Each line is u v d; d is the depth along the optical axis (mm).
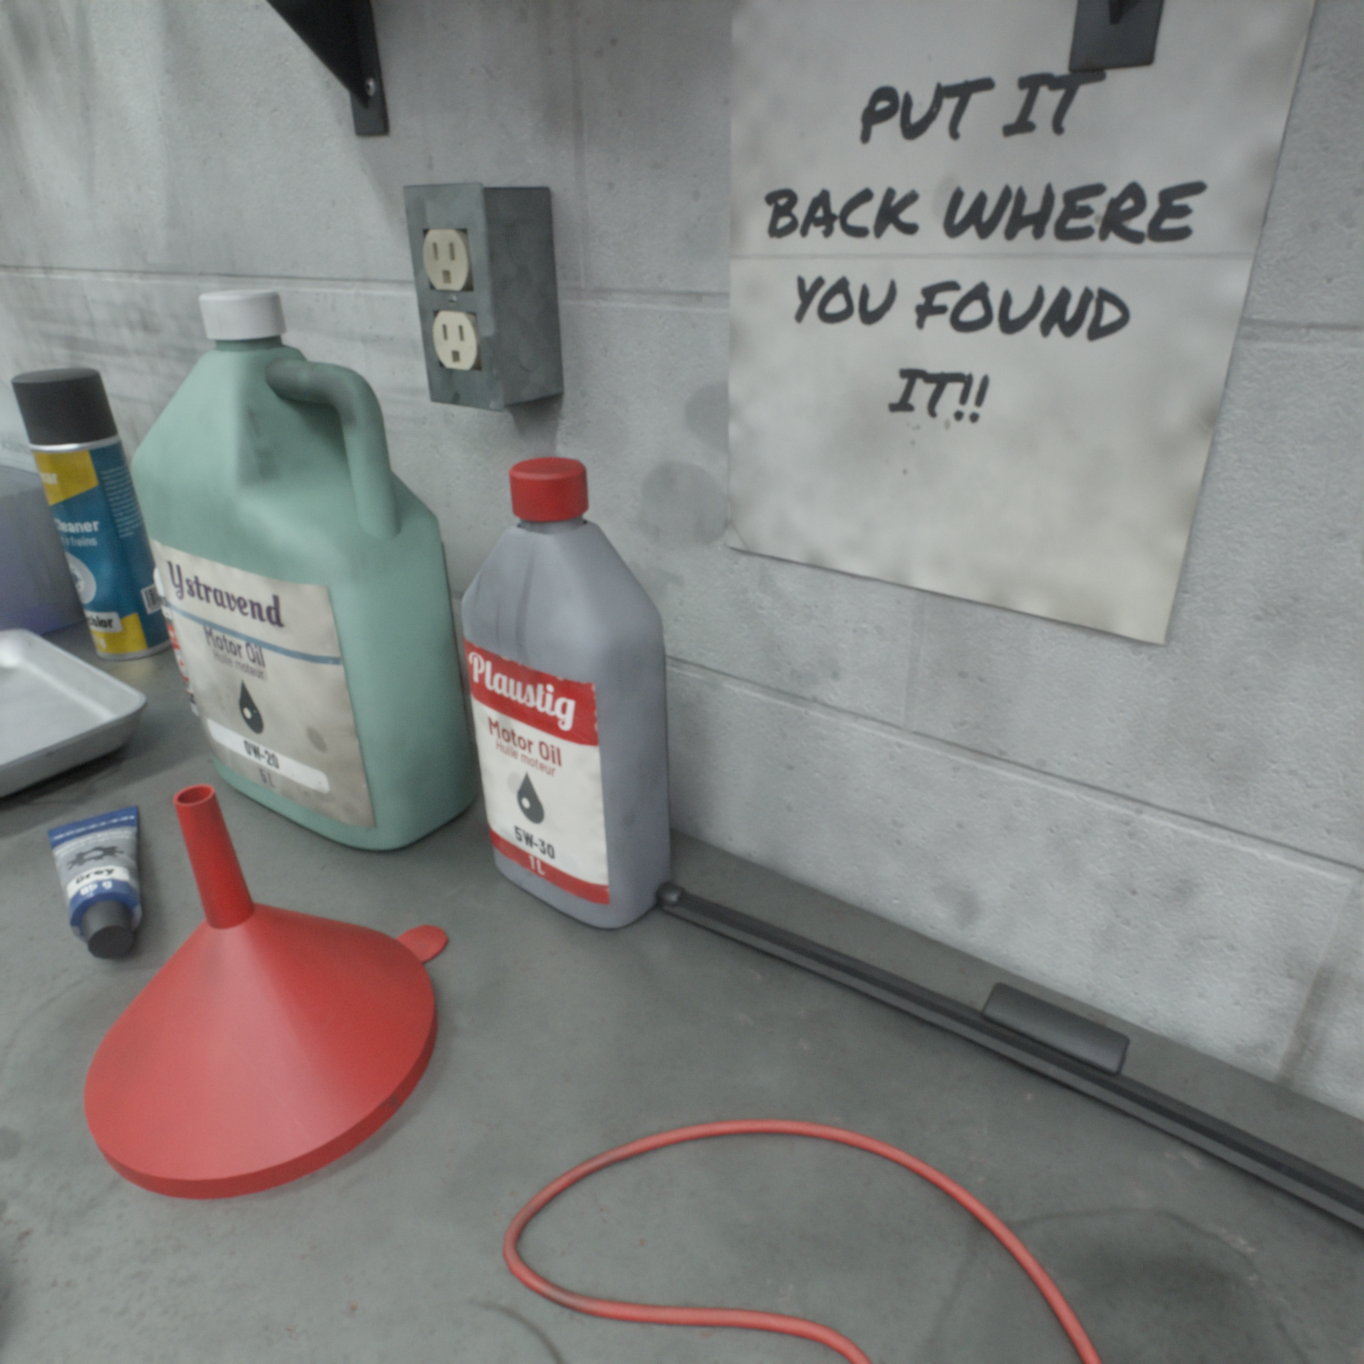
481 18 471
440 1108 407
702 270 451
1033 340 372
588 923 507
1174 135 320
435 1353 319
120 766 662
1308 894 393
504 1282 340
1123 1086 392
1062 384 372
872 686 485
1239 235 320
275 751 568
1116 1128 392
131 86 668
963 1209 362
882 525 444
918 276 390
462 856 565
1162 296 340
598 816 469
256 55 579
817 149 394
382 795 547
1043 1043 411
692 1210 364
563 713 449
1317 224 308
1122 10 314
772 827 566
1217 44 305
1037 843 462
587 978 475
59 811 613
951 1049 431
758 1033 442
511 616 449
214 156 641
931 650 456
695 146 429
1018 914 484
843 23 369
